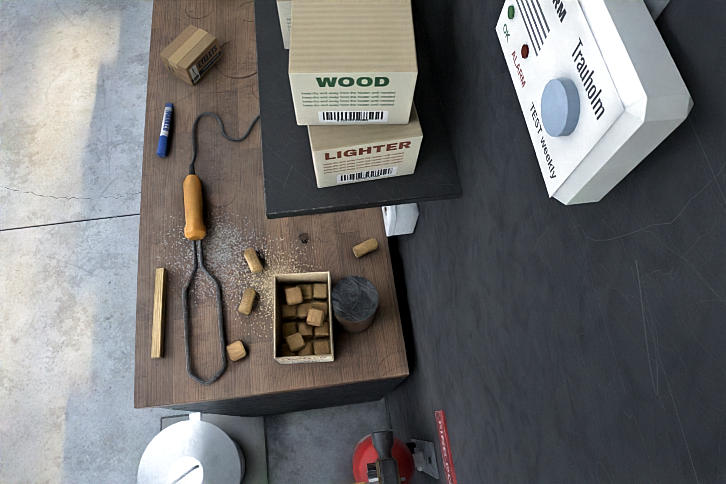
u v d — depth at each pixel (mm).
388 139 423
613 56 171
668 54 168
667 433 206
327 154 425
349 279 811
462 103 451
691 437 191
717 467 177
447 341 629
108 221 1936
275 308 832
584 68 186
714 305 173
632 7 177
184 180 965
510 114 343
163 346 872
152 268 927
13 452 1603
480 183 427
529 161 321
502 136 363
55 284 1833
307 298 889
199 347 873
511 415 411
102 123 2112
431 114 517
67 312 1793
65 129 2098
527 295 350
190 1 1191
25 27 2325
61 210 1950
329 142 420
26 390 1682
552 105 205
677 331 194
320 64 364
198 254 938
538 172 309
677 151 183
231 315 896
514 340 386
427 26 543
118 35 2306
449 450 678
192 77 1070
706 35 161
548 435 337
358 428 1663
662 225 197
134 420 1656
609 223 236
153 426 1650
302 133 505
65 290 1825
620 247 229
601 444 264
